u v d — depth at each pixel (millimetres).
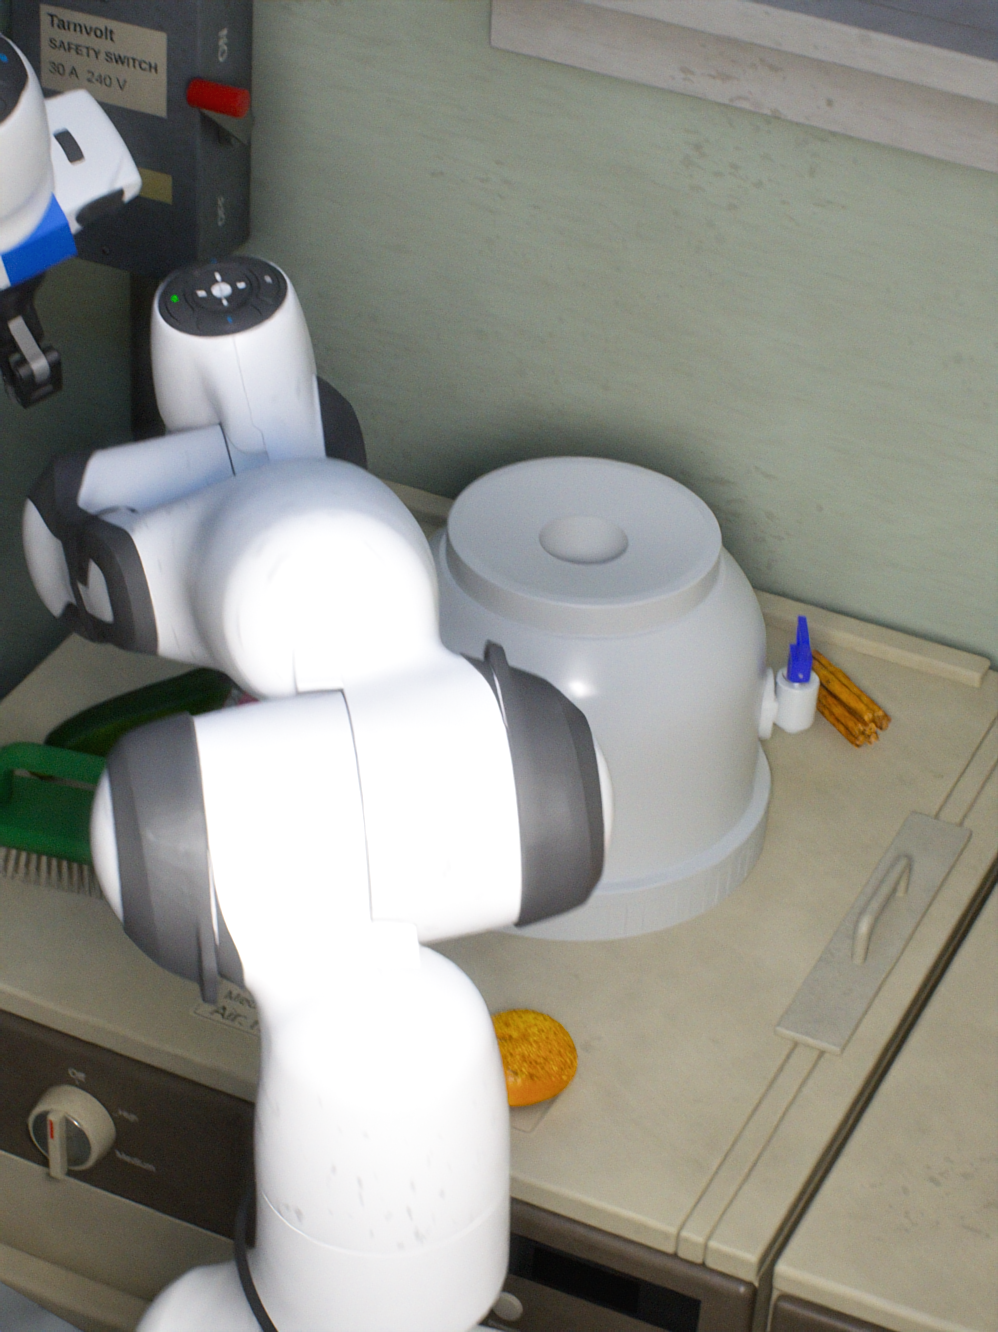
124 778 1414
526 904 1434
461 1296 1476
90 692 2458
